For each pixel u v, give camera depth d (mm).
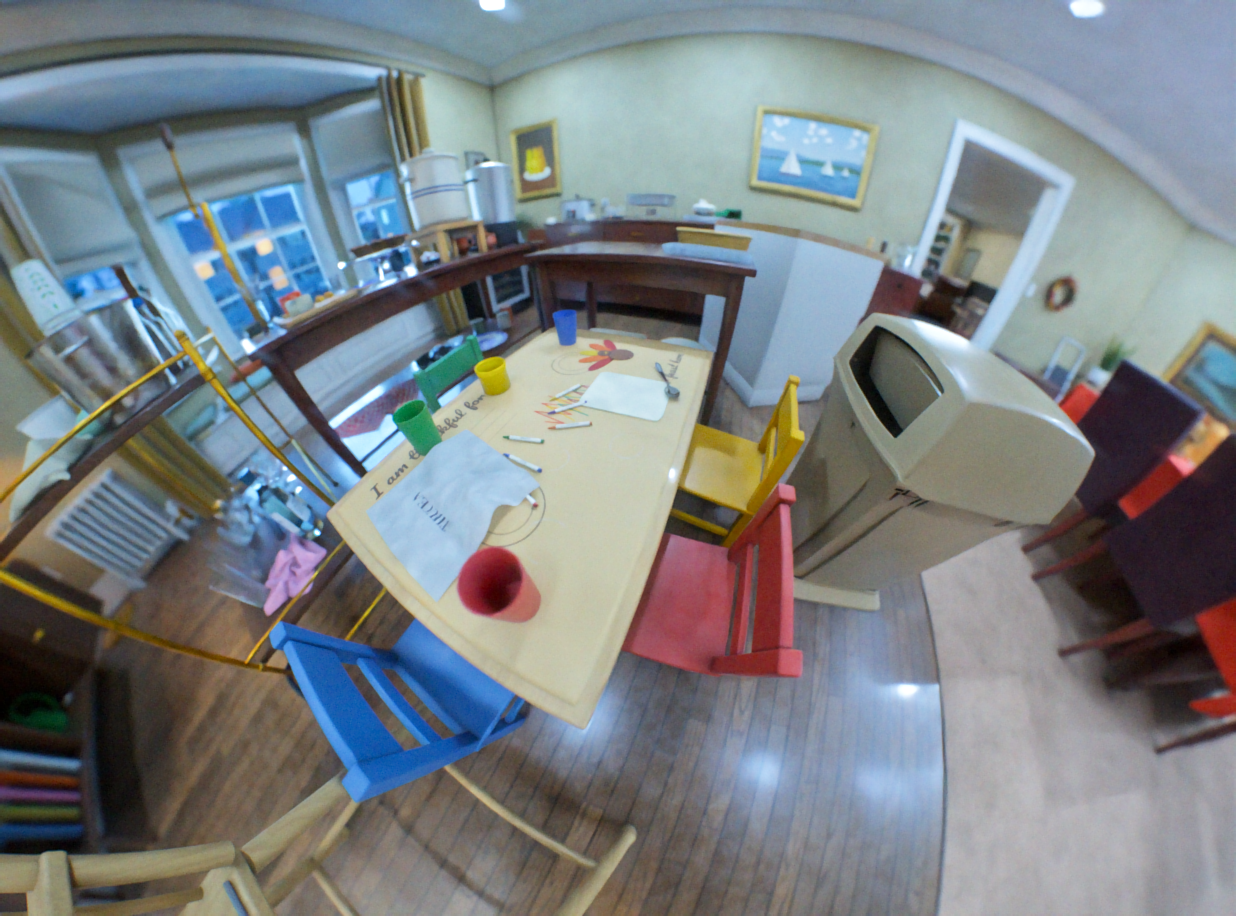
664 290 2185
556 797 329
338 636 525
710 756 397
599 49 1235
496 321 1682
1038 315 972
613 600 300
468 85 1420
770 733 417
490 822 263
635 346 818
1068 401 481
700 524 793
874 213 1411
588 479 444
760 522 417
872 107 907
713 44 1017
